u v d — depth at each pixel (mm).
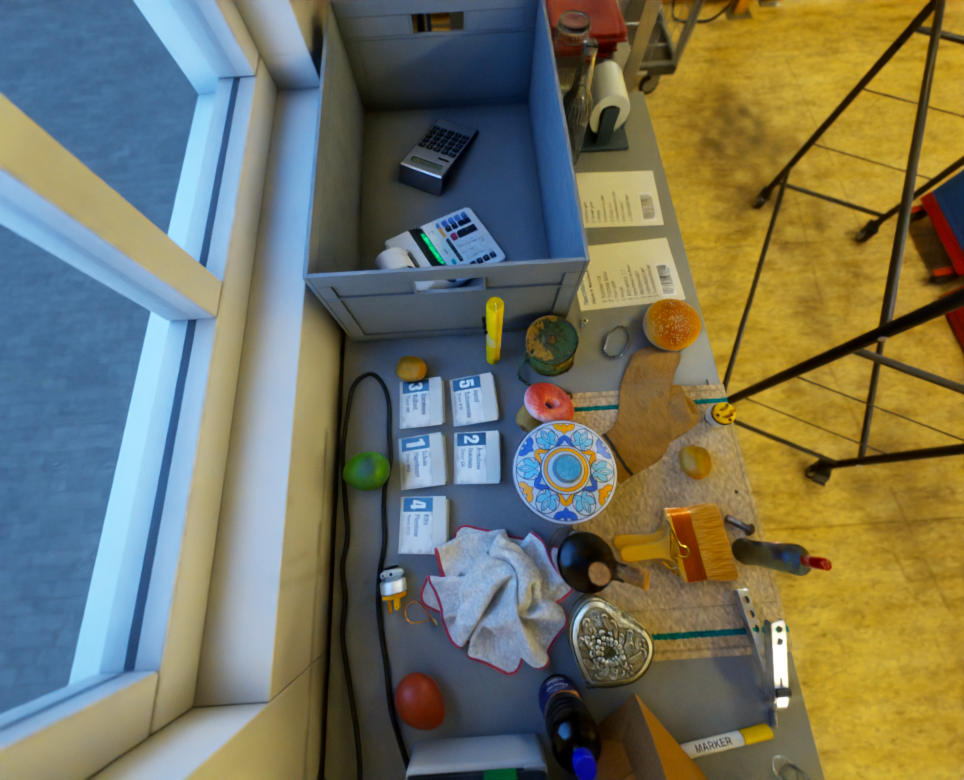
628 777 451
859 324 1656
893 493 1446
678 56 1867
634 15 2030
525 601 562
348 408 688
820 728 1233
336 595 604
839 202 1691
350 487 654
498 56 802
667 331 681
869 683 1267
